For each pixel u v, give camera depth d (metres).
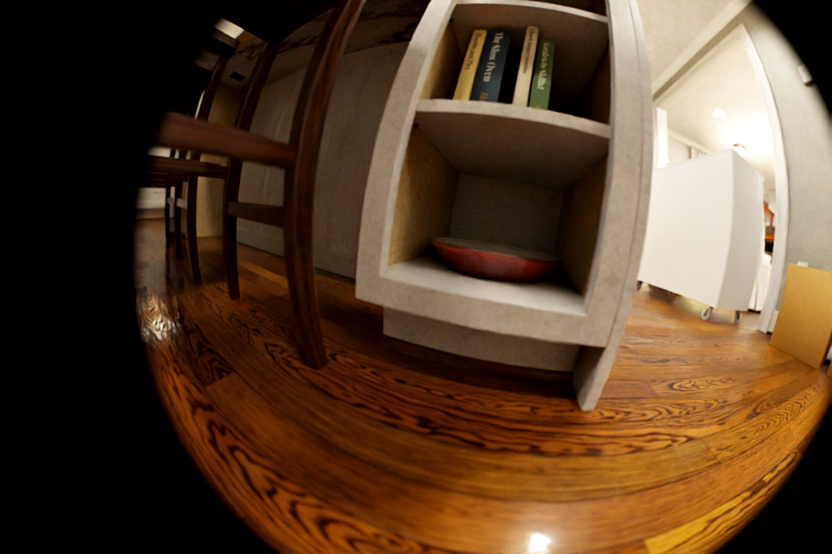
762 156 1.826
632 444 0.193
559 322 0.252
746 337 0.576
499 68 0.289
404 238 0.361
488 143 0.352
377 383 0.253
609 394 0.303
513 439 0.208
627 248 0.237
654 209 1.332
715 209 0.806
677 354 0.453
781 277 0.582
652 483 0.129
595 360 0.270
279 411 0.140
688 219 1.008
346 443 0.148
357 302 0.493
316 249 0.662
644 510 0.099
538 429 0.227
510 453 0.187
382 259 0.261
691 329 0.668
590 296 0.249
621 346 0.496
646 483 0.131
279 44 0.186
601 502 0.120
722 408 0.220
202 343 0.137
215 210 0.637
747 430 0.147
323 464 0.113
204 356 0.124
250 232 0.688
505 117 0.252
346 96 0.594
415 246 0.413
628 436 0.208
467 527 0.098
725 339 0.560
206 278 0.286
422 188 0.392
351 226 0.651
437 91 0.337
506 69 0.318
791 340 0.357
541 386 0.319
